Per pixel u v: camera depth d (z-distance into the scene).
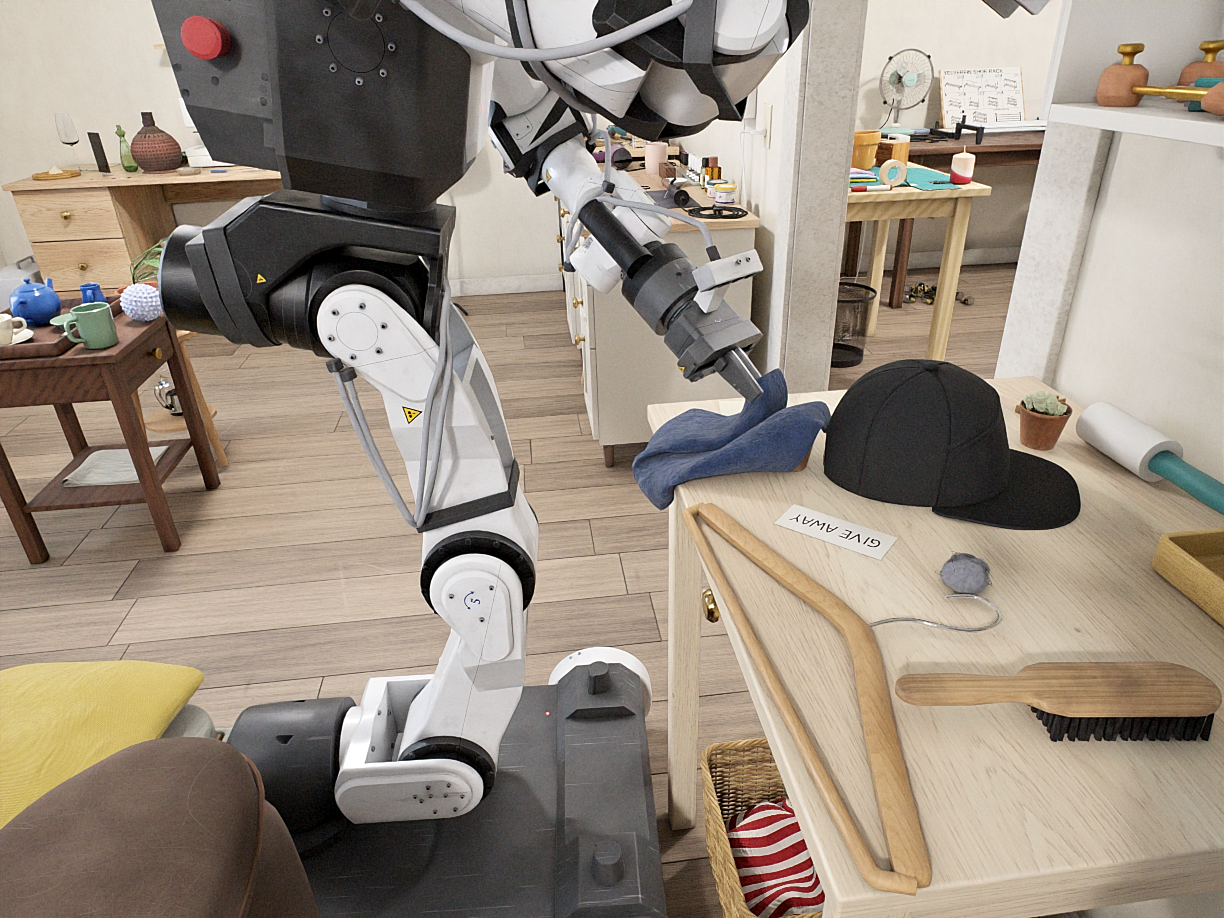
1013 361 1.166
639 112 0.583
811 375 2.303
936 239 4.466
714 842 1.218
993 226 4.471
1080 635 0.644
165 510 2.131
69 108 3.667
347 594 1.991
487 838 1.182
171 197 3.818
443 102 0.707
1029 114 4.211
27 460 2.695
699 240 2.219
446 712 1.104
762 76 0.578
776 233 2.204
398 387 0.840
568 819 1.181
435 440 0.856
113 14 3.524
